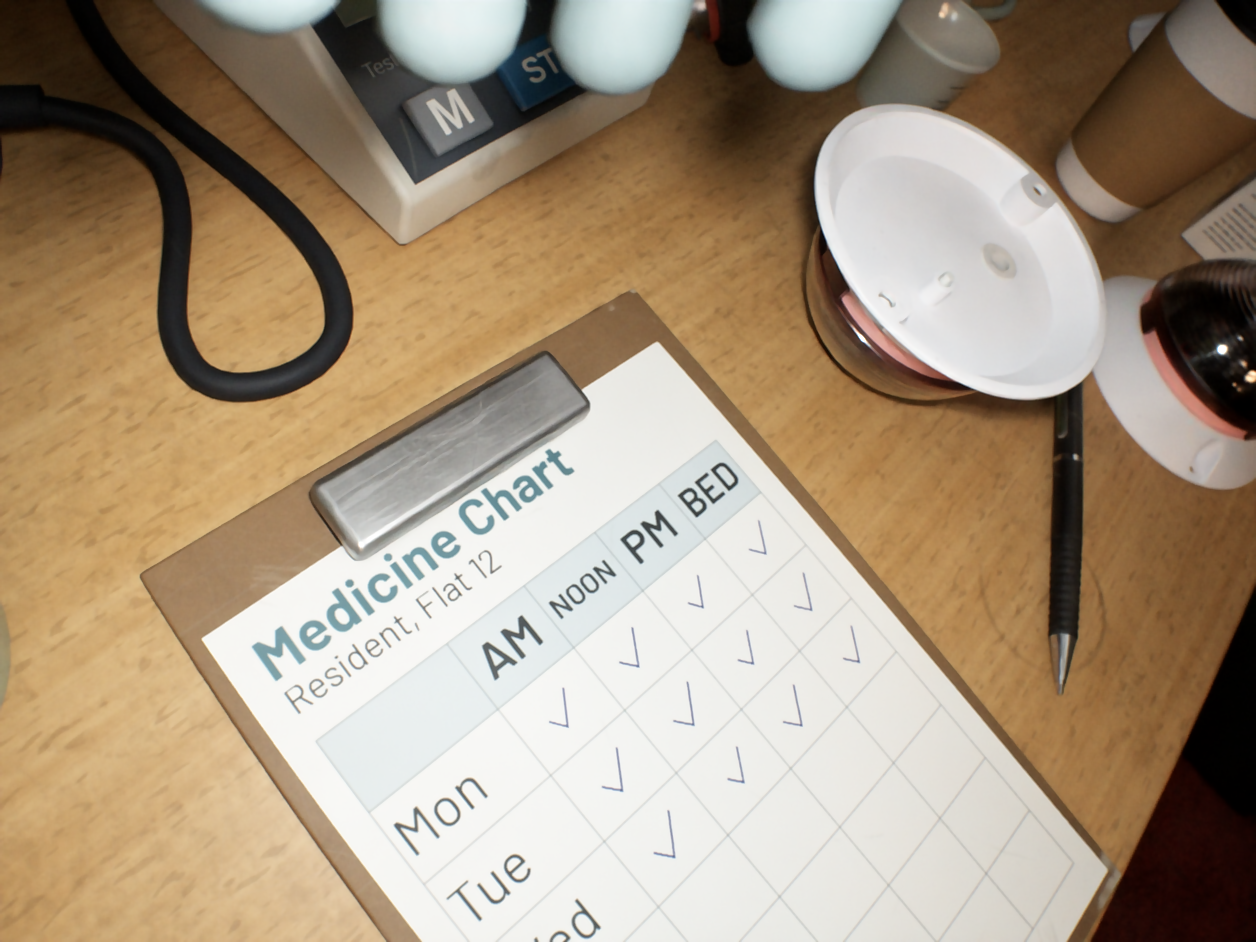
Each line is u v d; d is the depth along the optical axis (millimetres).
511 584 207
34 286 208
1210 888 1200
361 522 193
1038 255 250
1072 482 267
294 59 215
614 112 277
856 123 232
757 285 276
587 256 261
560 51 98
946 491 262
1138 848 1195
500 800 185
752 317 269
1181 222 374
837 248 210
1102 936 1120
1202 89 283
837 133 228
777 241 287
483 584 205
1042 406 291
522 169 258
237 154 235
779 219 292
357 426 217
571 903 179
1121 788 235
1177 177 316
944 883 204
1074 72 404
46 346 202
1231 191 354
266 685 181
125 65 232
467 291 244
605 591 213
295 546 197
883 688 222
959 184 252
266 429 210
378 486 198
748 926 187
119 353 207
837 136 227
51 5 247
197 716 178
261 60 227
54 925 154
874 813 207
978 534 259
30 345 201
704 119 304
